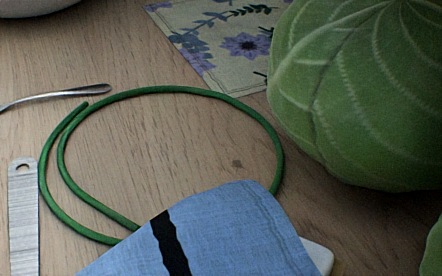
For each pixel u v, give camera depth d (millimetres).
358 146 330
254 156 433
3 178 419
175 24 583
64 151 441
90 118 471
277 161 422
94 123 466
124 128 460
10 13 565
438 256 253
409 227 376
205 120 466
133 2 625
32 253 363
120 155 436
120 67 527
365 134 325
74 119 462
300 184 409
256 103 482
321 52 337
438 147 316
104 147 444
